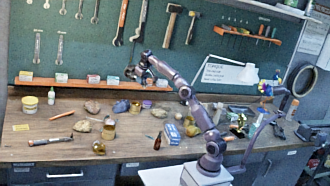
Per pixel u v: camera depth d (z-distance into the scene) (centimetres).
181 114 222.1
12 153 137.5
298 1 248.4
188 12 210.1
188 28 216.2
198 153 180.2
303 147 231.3
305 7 255.0
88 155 152.3
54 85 185.8
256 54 254.1
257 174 221.6
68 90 201.2
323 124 299.3
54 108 186.3
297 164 240.3
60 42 183.1
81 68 198.2
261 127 146.6
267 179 231.1
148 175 158.1
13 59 176.6
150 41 209.3
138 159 163.3
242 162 152.0
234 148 194.3
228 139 200.3
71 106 194.0
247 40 233.1
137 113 205.4
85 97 208.8
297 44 269.8
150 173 160.1
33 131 158.4
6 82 183.5
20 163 135.0
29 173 141.8
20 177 140.7
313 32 273.2
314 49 285.0
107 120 182.2
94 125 180.1
